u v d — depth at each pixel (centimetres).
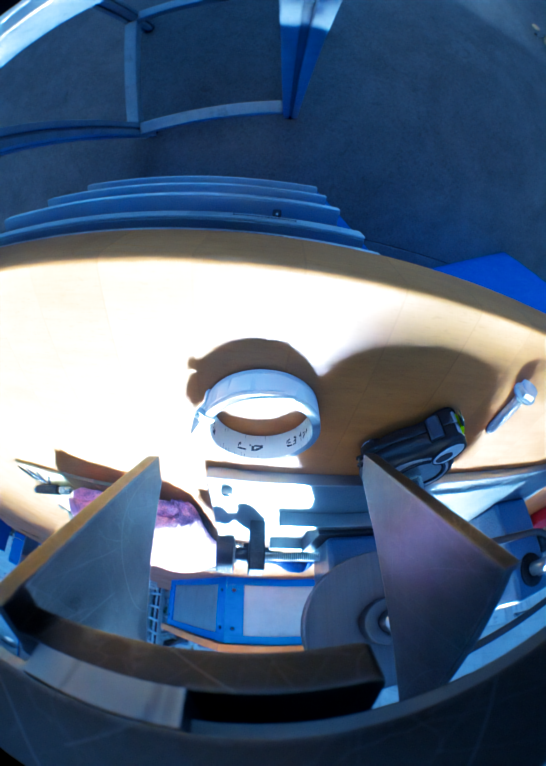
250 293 10.6
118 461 20.0
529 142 51.1
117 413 15.7
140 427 16.6
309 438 14.7
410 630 5.2
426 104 52.4
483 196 72.1
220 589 65.1
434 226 83.4
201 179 48.1
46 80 30.3
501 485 23.6
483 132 54.7
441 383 14.1
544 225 73.7
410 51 38.3
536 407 16.0
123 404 15.1
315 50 14.5
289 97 35.2
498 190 69.1
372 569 20.0
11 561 745.3
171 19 28.0
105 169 65.5
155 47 36.0
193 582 78.5
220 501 22.2
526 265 88.4
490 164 62.8
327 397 14.7
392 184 74.5
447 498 24.0
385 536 7.8
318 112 58.9
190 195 28.8
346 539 24.0
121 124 41.3
